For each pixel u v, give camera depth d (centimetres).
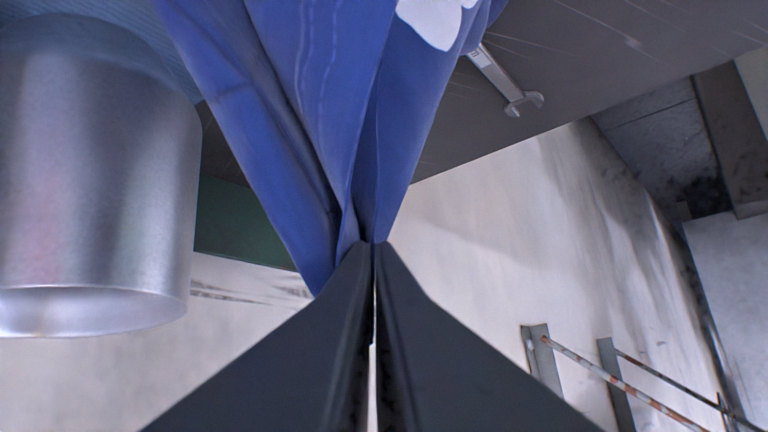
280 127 9.9
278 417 5.0
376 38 9.5
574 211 132.3
